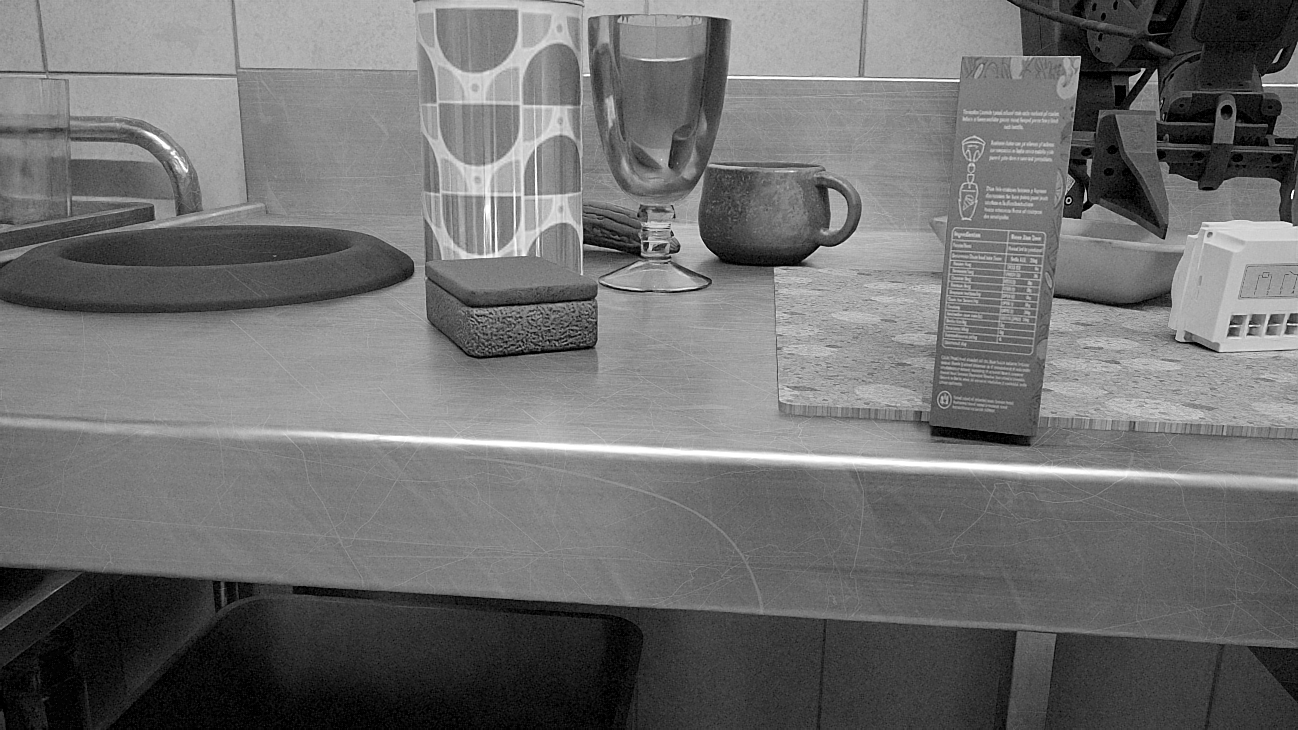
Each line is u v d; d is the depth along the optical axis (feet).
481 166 2.009
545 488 1.071
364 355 1.557
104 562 1.146
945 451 1.051
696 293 2.101
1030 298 1.147
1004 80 1.103
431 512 1.091
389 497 1.091
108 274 1.871
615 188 3.216
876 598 1.064
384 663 3.022
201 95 3.368
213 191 3.446
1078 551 1.030
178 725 2.677
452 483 1.080
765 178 2.367
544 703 2.998
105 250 2.292
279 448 1.090
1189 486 1.003
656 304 1.981
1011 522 1.029
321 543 1.113
